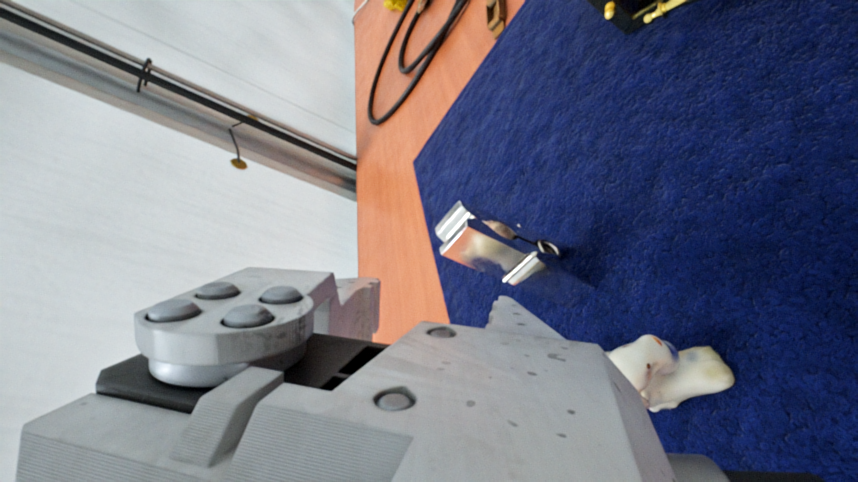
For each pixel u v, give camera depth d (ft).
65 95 1.416
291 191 1.756
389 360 0.173
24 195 1.138
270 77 2.225
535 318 0.329
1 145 1.187
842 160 0.445
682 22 0.671
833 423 0.389
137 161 1.414
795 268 0.449
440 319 0.995
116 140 1.419
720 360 0.469
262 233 1.526
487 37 1.256
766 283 0.466
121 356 1.028
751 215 0.500
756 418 0.435
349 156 1.955
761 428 0.429
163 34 1.931
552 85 0.897
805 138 0.480
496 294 0.836
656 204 0.609
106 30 1.722
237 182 1.614
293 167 1.851
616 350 0.466
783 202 0.477
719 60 0.598
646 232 0.607
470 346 0.191
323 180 1.919
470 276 0.927
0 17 1.353
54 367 0.940
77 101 1.428
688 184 0.578
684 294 0.535
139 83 1.543
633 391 0.189
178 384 0.167
